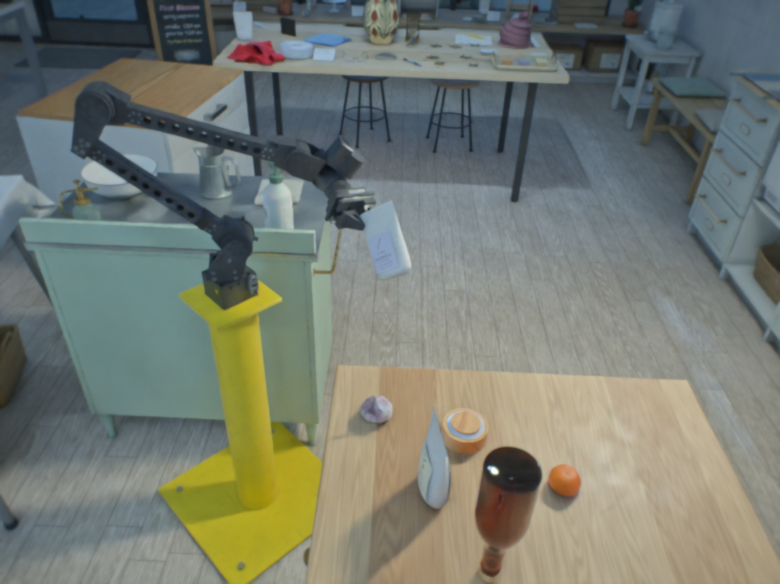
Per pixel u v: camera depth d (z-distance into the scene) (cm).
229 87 281.5
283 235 161.0
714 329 269.8
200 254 165.1
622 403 121.8
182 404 198.9
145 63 295.5
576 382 126.2
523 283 294.0
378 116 468.0
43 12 587.1
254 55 313.1
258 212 181.7
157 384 194.1
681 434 115.7
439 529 98.1
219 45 549.7
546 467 108.6
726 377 245.2
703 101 385.3
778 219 260.2
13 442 208.6
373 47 347.4
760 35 361.5
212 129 125.1
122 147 240.7
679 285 296.6
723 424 224.9
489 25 524.0
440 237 326.2
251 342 153.6
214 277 141.5
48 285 173.1
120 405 200.1
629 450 112.3
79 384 231.4
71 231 162.4
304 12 525.9
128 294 174.2
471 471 107.4
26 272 289.0
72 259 167.9
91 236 163.0
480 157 411.9
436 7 549.5
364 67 315.9
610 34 573.7
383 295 282.8
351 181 376.9
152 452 207.0
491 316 272.6
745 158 280.6
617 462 110.0
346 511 100.3
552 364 248.3
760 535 99.0
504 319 271.1
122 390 196.2
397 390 122.8
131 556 176.9
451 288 288.9
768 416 228.8
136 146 239.3
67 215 167.7
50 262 168.7
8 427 213.8
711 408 231.2
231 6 553.4
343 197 129.1
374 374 126.3
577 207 358.3
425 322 267.7
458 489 104.3
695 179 356.1
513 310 276.6
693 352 256.9
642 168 405.4
